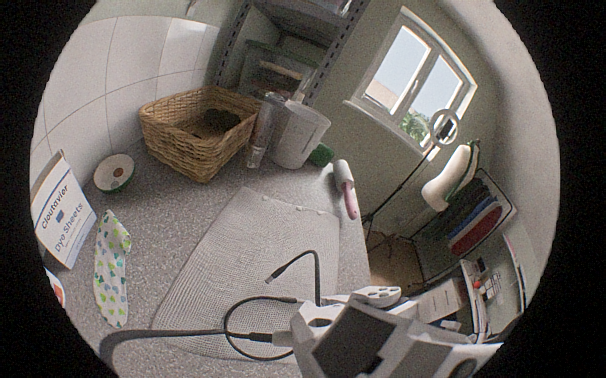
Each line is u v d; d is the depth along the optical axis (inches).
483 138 36.28
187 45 10.63
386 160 51.82
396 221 66.39
